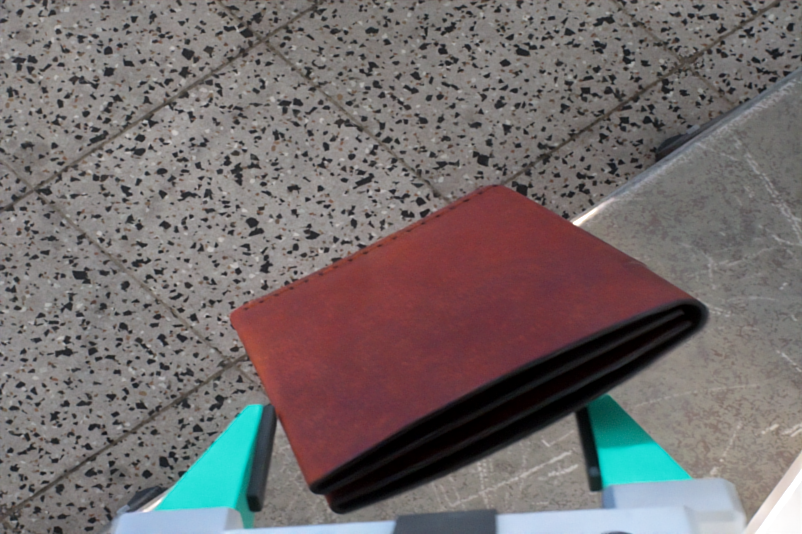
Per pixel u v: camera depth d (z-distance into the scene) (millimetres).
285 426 258
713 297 613
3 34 1495
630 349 238
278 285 1488
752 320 613
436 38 1504
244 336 307
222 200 1491
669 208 614
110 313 1483
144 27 1498
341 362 268
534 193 1498
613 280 251
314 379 268
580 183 1500
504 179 1498
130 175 1490
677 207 614
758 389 611
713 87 1507
